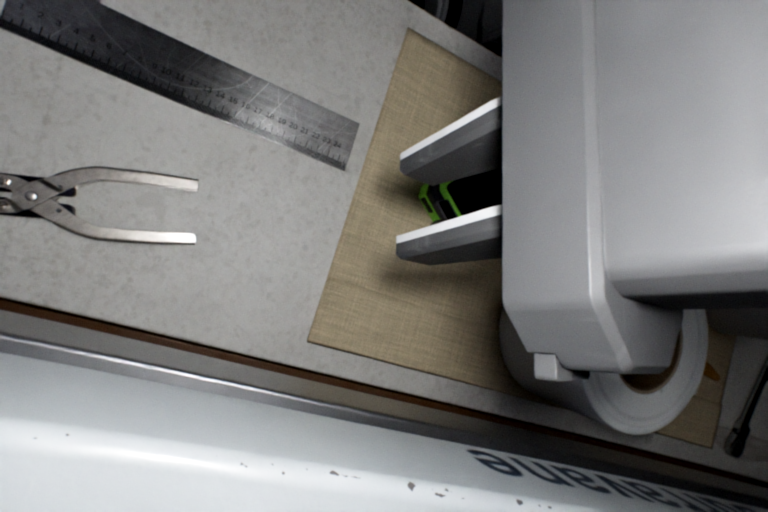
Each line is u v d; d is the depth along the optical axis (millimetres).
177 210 328
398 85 389
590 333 94
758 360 590
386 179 387
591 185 93
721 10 81
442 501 119
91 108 307
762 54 76
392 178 389
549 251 98
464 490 124
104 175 299
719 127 79
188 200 330
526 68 111
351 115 375
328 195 370
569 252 94
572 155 97
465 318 421
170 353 266
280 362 360
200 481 96
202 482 96
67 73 301
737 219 74
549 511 133
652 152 86
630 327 96
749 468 587
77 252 306
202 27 331
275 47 351
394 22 388
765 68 75
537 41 109
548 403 461
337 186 372
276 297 356
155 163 322
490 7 809
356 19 375
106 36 307
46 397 100
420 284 403
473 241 134
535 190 103
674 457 537
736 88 78
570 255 94
